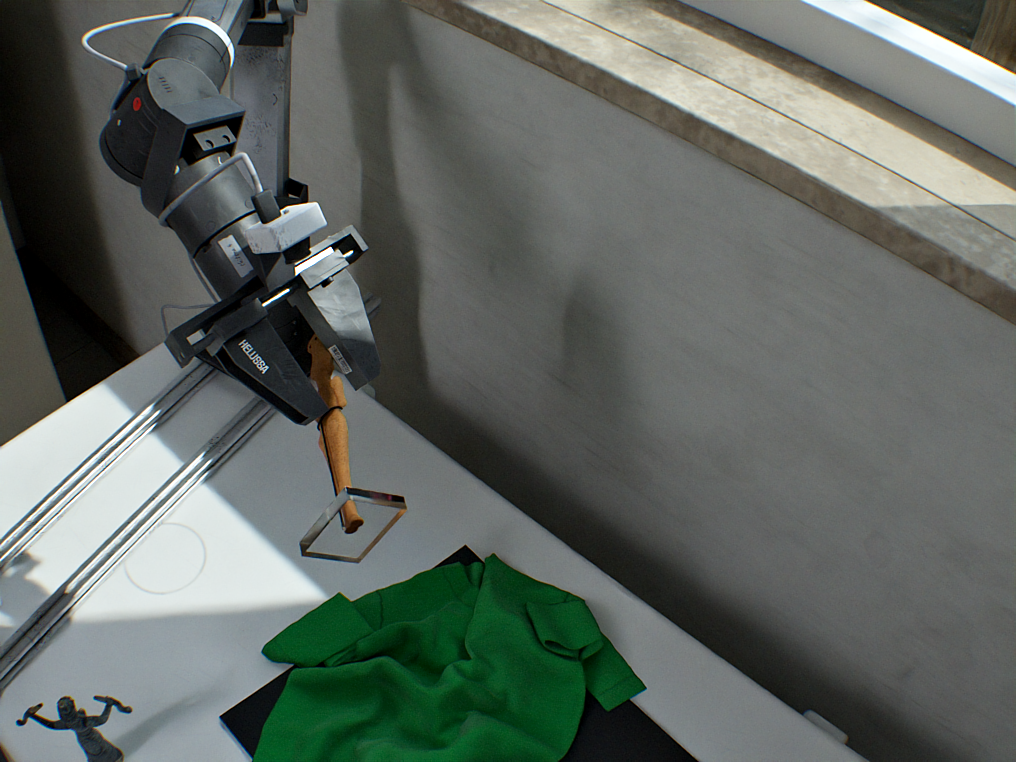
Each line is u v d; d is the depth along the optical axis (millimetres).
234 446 971
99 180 1714
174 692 787
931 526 834
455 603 864
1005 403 717
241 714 777
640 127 826
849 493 883
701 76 751
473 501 964
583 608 865
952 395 750
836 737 838
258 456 976
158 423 984
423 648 816
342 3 997
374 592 875
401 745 746
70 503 900
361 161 1125
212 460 943
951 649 892
